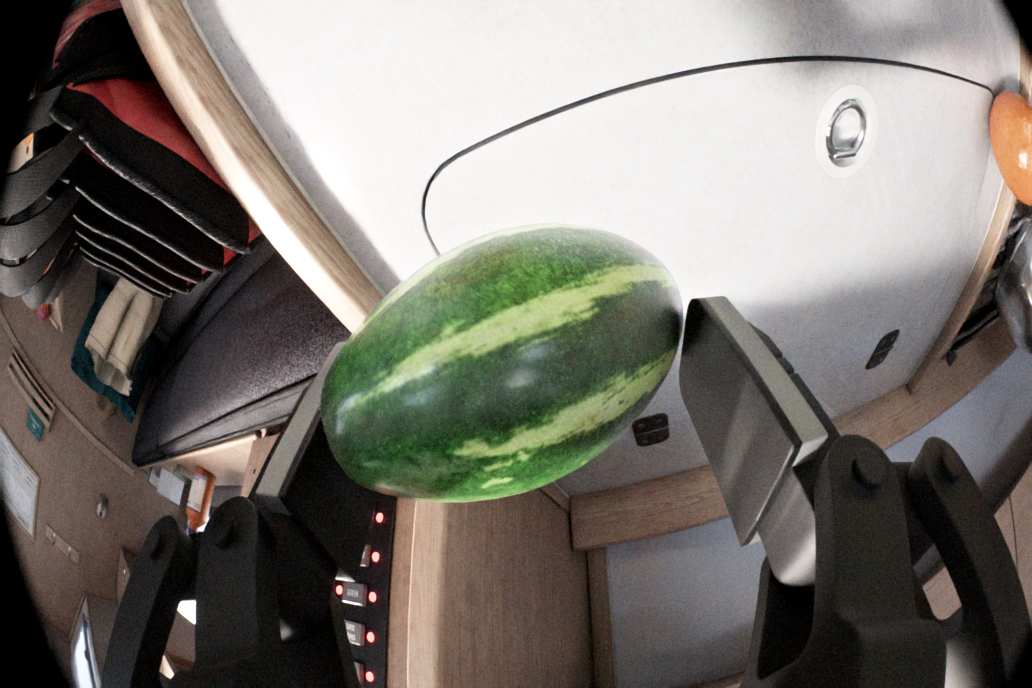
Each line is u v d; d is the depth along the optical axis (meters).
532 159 0.143
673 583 0.452
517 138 0.135
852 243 0.166
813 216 0.156
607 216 0.165
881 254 0.169
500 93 0.121
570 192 0.155
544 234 0.053
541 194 0.156
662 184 0.151
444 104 0.122
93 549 0.419
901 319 0.223
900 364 0.287
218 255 0.136
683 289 0.201
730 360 0.051
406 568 0.219
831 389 0.311
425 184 0.148
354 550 0.050
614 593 0.478
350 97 0.113
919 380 0.295
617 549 0.513
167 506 1.018
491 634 0.216
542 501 0.386
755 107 0.118
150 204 0.091
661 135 0.133
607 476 0.429
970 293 0.167
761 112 0.119
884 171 0.124
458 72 0.113
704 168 0.143
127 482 0.788
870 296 0.202
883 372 0.297
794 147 0.128
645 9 0.095
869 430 0.341
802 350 0.252
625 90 0.121
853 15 0.070
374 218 0.158
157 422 0.602
